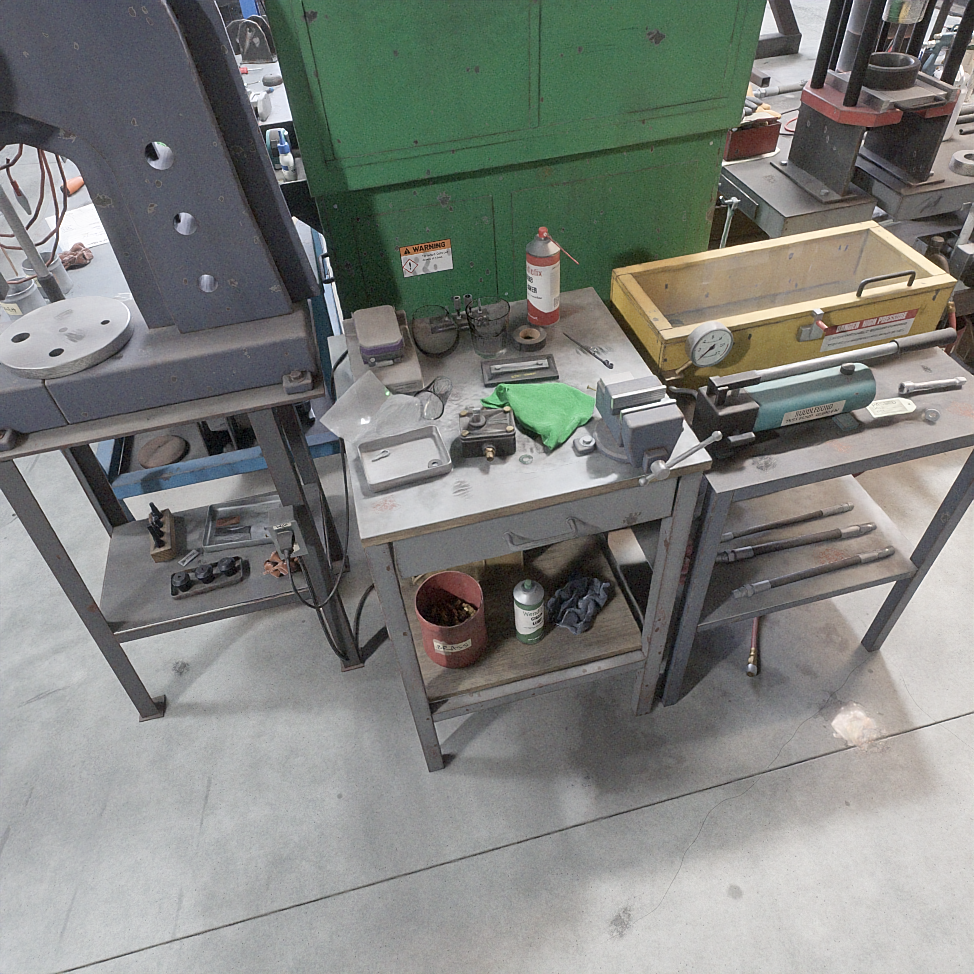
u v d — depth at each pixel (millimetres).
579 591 1699
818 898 1514
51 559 1468
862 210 1755
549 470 1171
